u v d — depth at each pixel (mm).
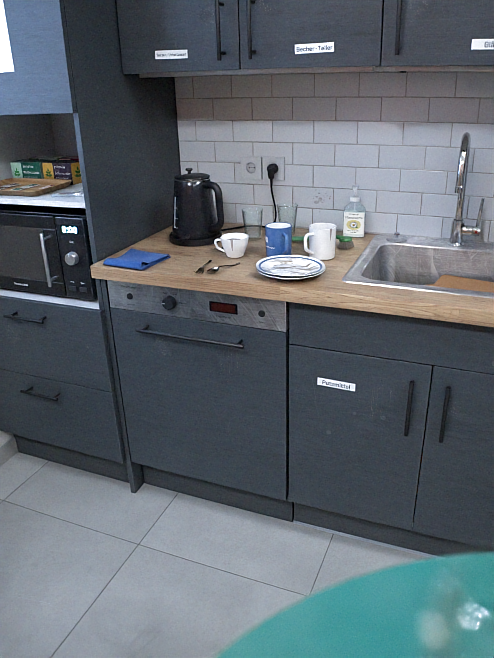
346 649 370
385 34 1452
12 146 2149
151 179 2020
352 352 1584
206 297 1693
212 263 1747
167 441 1989
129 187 1903
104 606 1702
